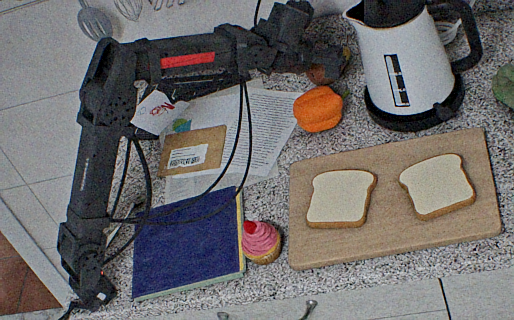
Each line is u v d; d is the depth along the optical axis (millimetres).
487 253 1336
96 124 1307
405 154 1486
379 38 1413
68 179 2155
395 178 1460
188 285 1463
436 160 1440
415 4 1397
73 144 2055
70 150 2072
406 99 1491
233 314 1548
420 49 1428
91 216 1393
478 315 1518
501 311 1505
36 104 1954
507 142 1458
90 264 1424
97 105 1296
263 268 1448
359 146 1551
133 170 1691
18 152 2082
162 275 1490
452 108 1520
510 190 1395
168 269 1494
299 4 1523
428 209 1383
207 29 1773
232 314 1548
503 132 1474
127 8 1733
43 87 1912
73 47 1818
